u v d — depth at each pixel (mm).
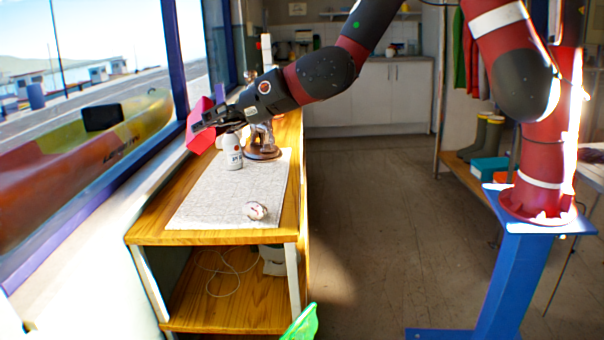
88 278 593
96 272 624
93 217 716
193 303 955
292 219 795
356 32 683
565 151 602
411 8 3759
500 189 816
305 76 580
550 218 643
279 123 1647
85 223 690
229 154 1068
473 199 2297
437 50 3420
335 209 2320
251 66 2823
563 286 1360
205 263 1143
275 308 931
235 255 1182
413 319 1352
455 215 2120
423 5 3639
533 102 474
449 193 2414
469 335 1206
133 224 802
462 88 2449
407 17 3804
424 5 3607
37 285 480
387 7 658
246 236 739
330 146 3580
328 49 581
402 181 2667
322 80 578
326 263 1776
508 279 761
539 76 456
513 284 763
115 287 689
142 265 791
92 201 746
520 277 750
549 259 1569
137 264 790
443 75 2387
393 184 2627
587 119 1466
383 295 1513
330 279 1653
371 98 3644
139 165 1008
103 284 643
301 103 620
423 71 3518
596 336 1063
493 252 1711
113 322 655
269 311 920
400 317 1372
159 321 873
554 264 1523
